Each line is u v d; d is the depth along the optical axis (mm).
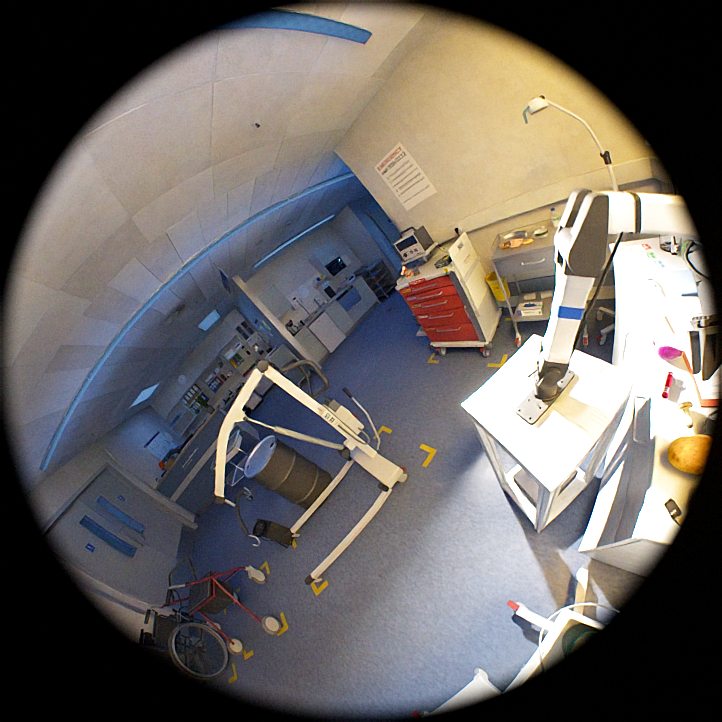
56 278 376
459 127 902
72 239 360
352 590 916
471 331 1692
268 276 4512
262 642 686
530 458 347
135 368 2172
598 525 315
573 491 567
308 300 5063
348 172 2482
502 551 675
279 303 4393
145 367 2541
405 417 1963
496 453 702
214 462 2217
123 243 718
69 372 795
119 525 1337
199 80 264
